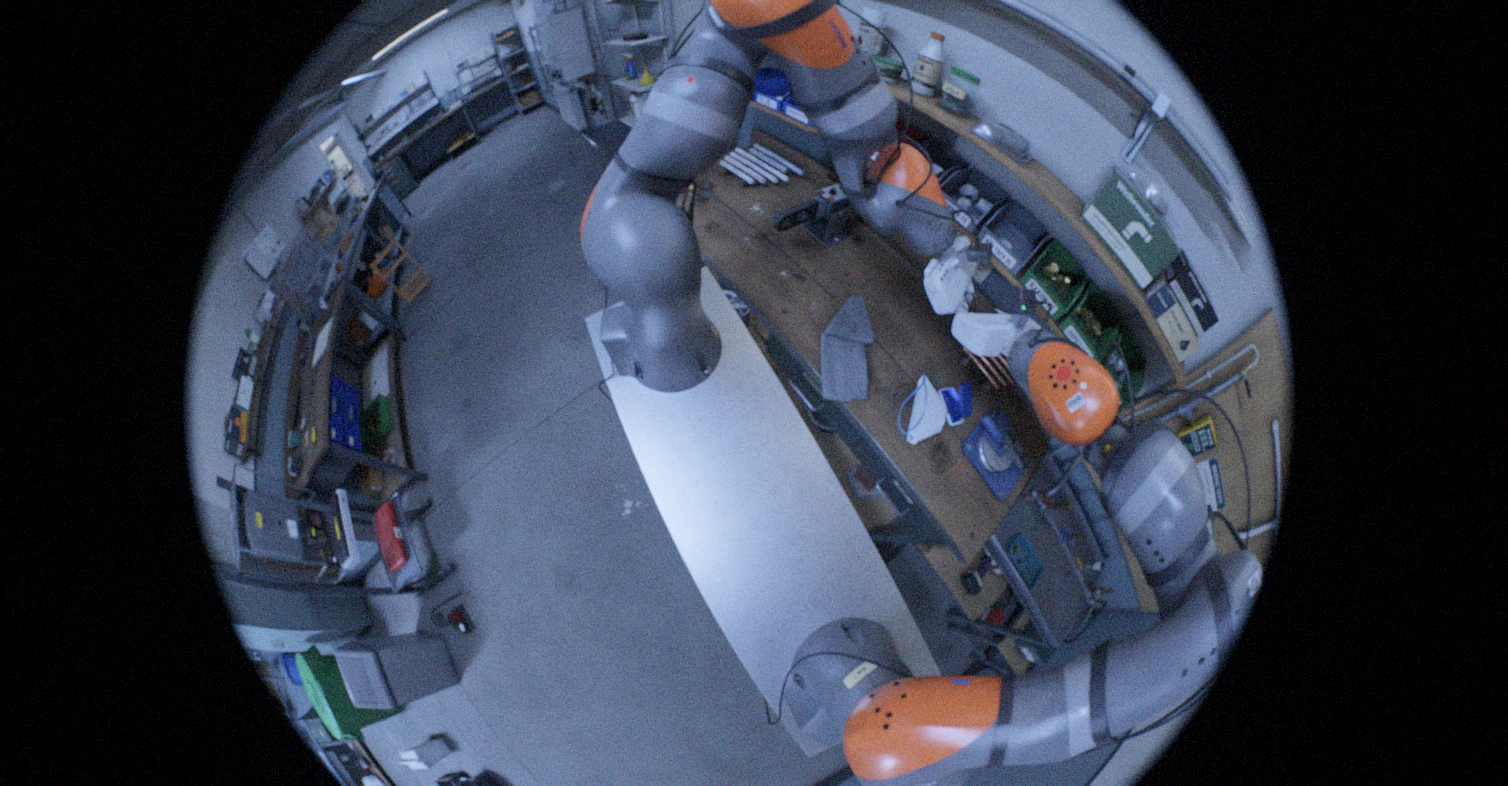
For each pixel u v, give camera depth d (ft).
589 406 5.785
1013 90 1.173
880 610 1.997
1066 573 2.388
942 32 1.181
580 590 4.643
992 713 0.551
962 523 2.314
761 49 0.932
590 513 5.119
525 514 5.056
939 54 1.254
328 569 1.911
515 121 11.731
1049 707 0.418
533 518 5.040
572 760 3.246
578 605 4.545
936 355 2.861
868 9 1.237
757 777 3.332
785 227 2.872
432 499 5.016
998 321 1.513
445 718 3.056
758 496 2.310
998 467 2.330
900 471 2.493
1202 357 0.752
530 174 8.891
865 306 3.024
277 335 2.195
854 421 2.696
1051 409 1.040
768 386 2.603
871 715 0.816
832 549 2.173
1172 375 1.127
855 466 4.785
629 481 5.328
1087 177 1.158
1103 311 1.619
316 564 1.561
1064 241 1.696
